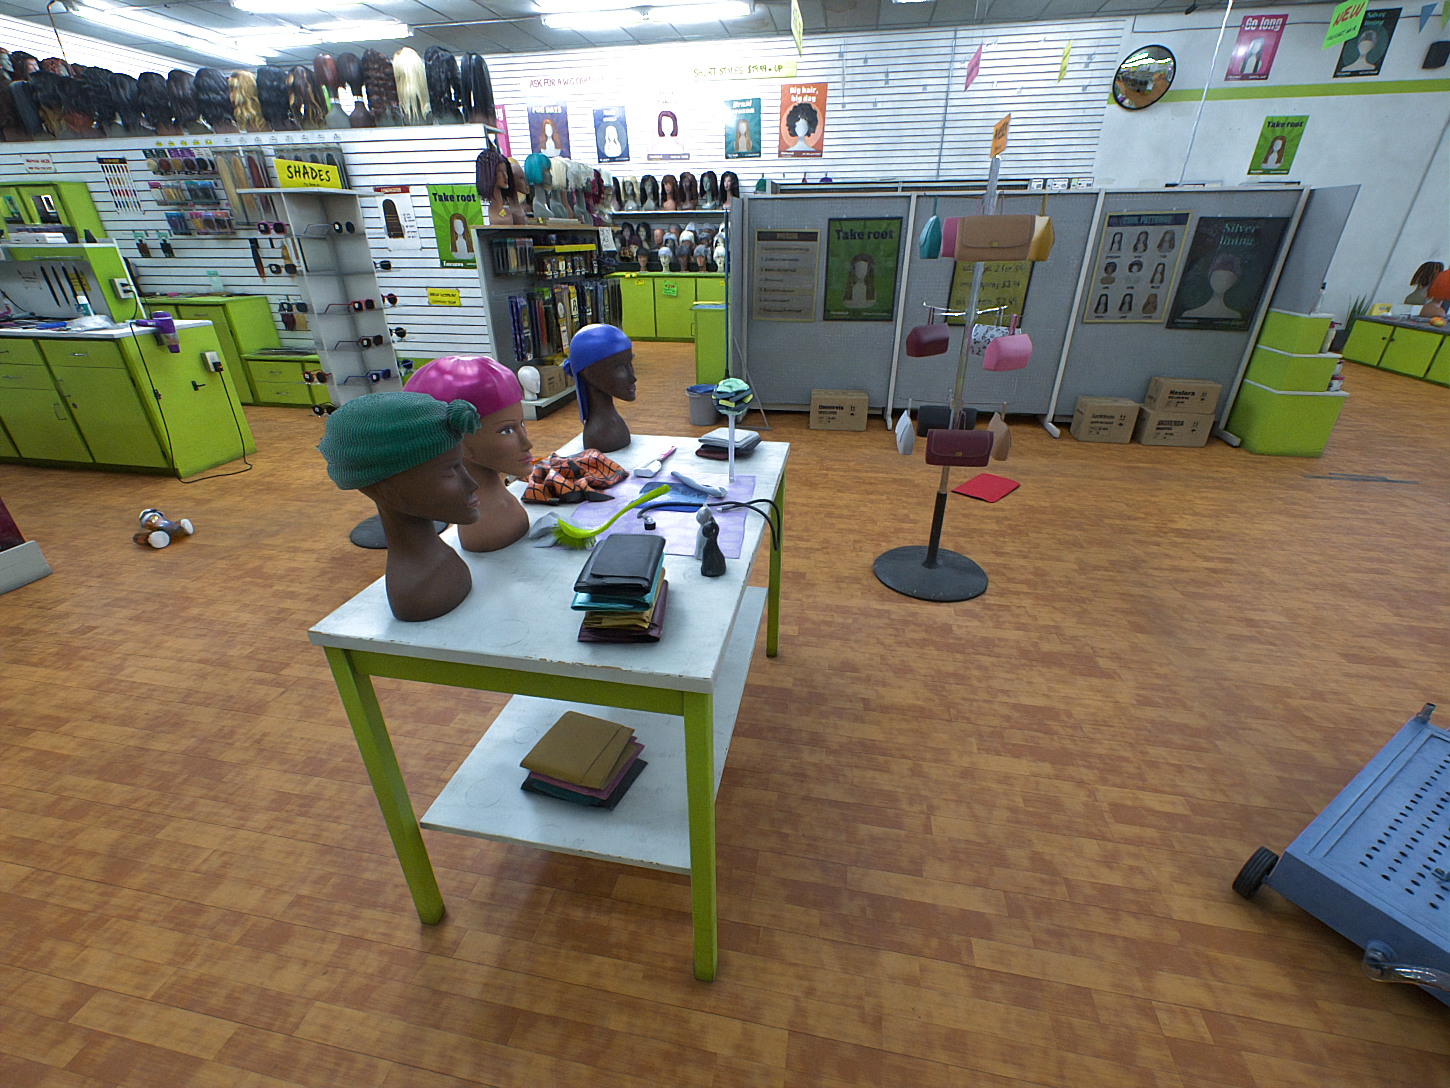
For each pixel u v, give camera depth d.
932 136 8.081
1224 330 4.412
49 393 3.871
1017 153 8.001
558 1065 1.170
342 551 3.082
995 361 2.209
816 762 1.837
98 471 4.156
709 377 5.235
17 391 3.913
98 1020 1.242
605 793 1.310
